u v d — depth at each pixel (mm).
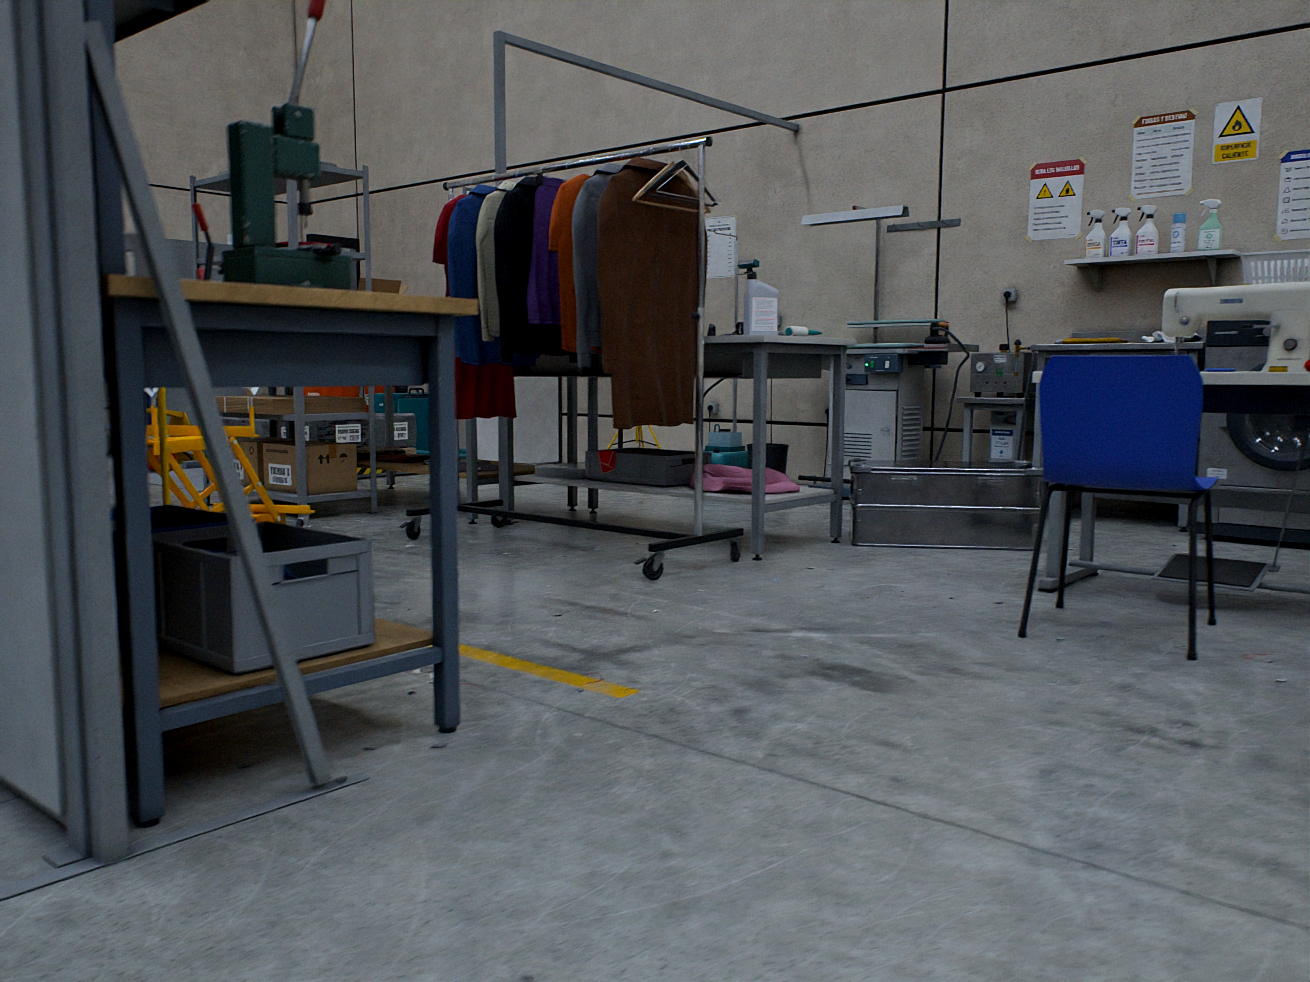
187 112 10012
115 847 1670
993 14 6189
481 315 4494
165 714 1814
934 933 1472
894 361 6122
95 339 1590
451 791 1962
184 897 1565
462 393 4842
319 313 1972
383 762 2106
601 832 1790
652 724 2338
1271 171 5354
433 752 2162
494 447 8251
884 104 6676
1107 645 3032
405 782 2004
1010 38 6137
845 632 3171
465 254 4584
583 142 8346
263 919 1503
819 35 6930
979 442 6457
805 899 1565
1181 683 2664
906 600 3619
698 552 4563
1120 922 1505
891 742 2230
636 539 4909
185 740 2227
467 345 4636
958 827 1815
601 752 2165
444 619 2239
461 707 2451
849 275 6933
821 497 4694
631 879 1625
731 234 7507
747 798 1934
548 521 4648
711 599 3622
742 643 3037
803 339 4429
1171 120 5627
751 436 7541
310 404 5604
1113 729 2318
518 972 1373
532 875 1636
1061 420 3028
